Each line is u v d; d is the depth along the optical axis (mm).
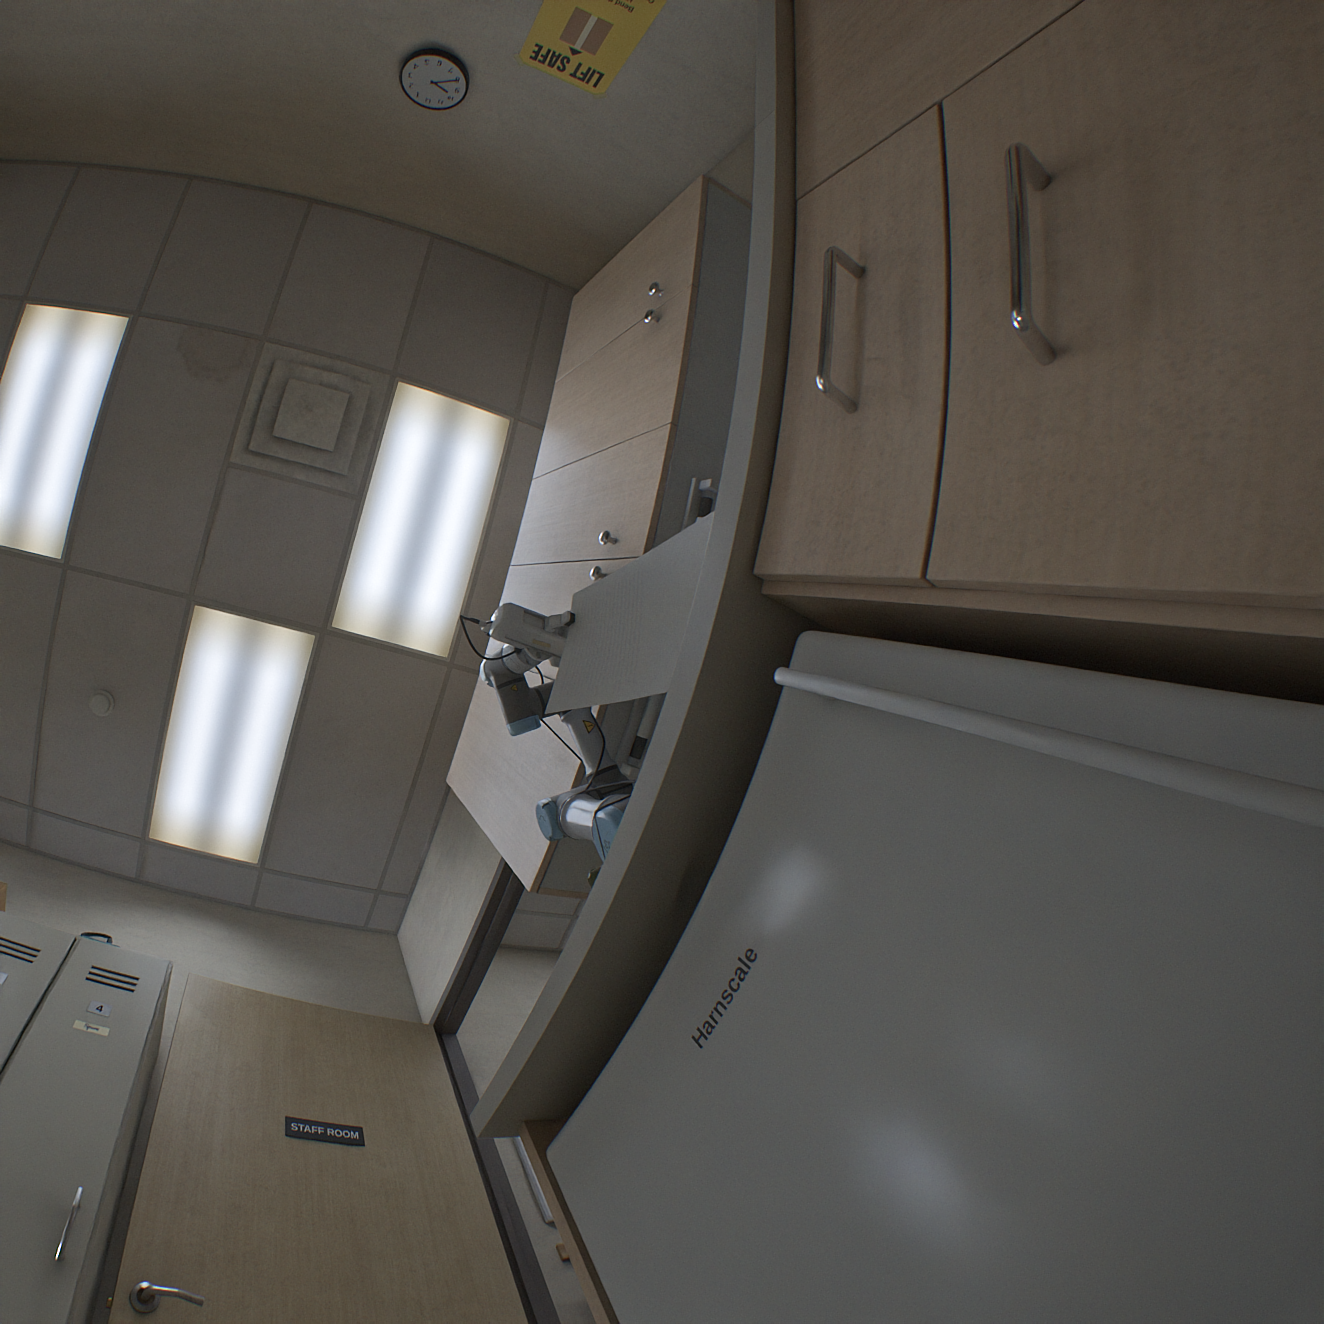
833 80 232
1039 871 127
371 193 1830
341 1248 888
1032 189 118
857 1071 178
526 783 1198
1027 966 120
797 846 273
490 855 1890
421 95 1224
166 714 2310
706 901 336
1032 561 147
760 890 291
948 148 158
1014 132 118
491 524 2284
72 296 1937
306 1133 1211
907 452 222
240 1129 1162
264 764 2388
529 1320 775
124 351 2010
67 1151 742
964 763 177
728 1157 225
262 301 2028
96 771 2333
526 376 2174
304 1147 1164
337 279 2035
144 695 2293
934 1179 116
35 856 2344
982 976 138
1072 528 127
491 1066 1779
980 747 170
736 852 323
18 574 2146
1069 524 128
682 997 323
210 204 1912
